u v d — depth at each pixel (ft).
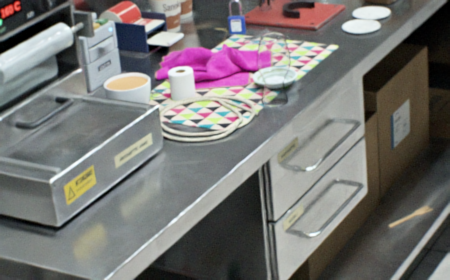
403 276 11.231
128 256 6.181
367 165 10.650
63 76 7.198
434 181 11.420
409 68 11.371
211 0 10.097
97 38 8.327
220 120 7.692
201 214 6.746
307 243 8.181
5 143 6.750
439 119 12.342
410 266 11.385
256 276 7.910
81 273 6.063
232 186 7.024
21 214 6.583
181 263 8.226
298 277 9.916
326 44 8.829
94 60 8.335
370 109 10.851
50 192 6.380
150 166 7.167
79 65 7.356
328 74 8.268
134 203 6.735
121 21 9.019
